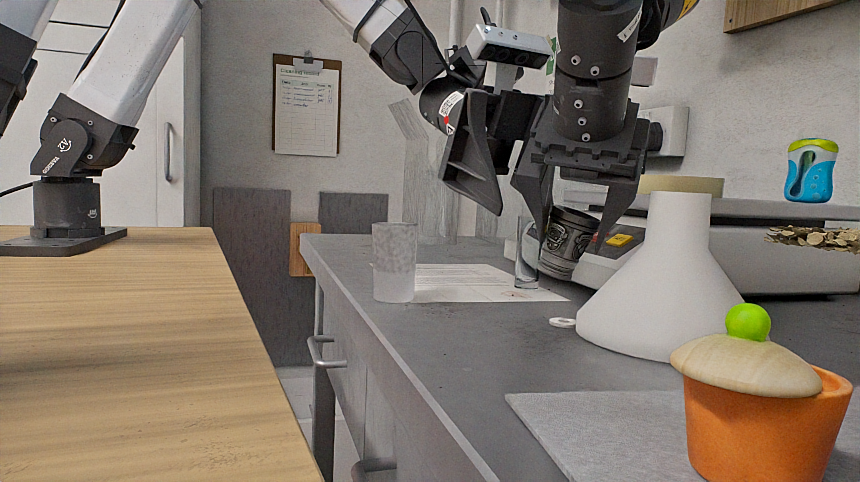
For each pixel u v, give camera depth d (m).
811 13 0.796
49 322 0.327
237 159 1.950
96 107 0.595
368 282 0.635
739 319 0.210
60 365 0.260
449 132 0.639
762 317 0.208
